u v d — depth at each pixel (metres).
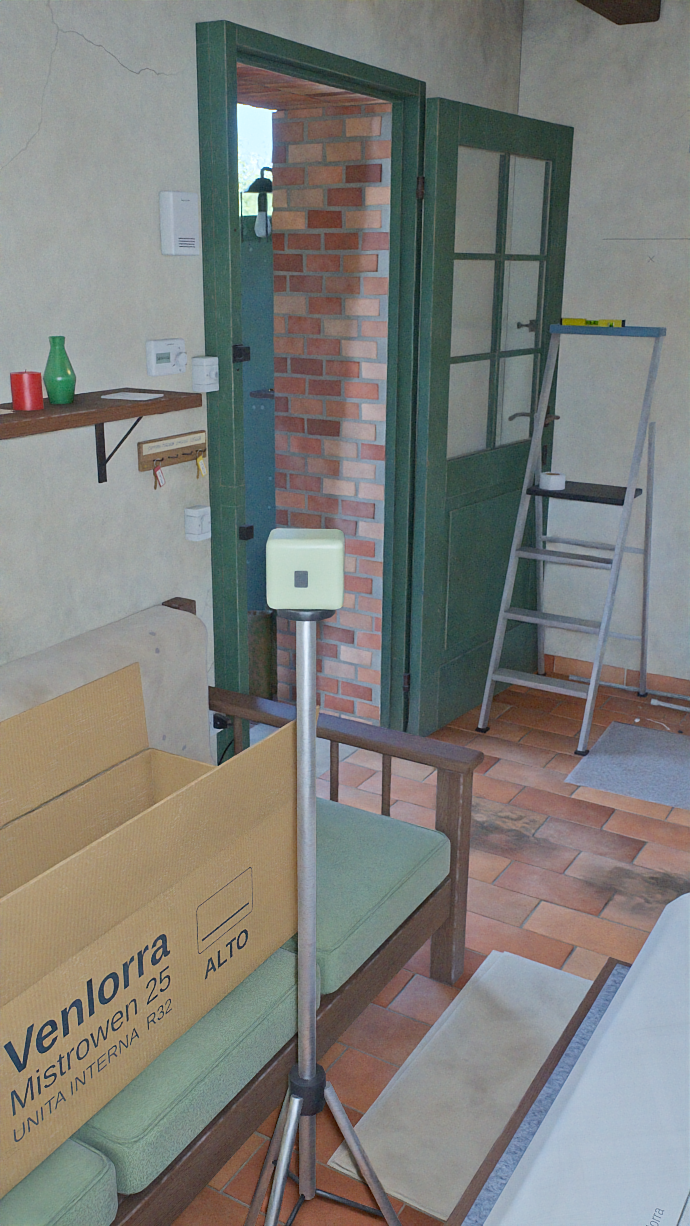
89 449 2.481
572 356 4.275
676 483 4.198
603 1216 1.190
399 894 2.279
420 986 2.627
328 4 2.985
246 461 4.317
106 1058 1.647
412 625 3.831
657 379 4.133
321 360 3.713
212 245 2.679
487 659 4.254
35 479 2.356
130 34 2.379
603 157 4.024
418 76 3.462
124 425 2.566
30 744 1.924
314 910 1.439
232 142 2.599
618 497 3.884
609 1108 1.345
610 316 4.161
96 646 2.429
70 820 2.021
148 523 2.698
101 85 2.332
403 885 2.299
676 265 3.993
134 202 2.474
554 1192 1.225
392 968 2.332
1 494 2.282
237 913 1.901
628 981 1.633
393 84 3.177
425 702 3.929
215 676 3.041
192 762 2.144
